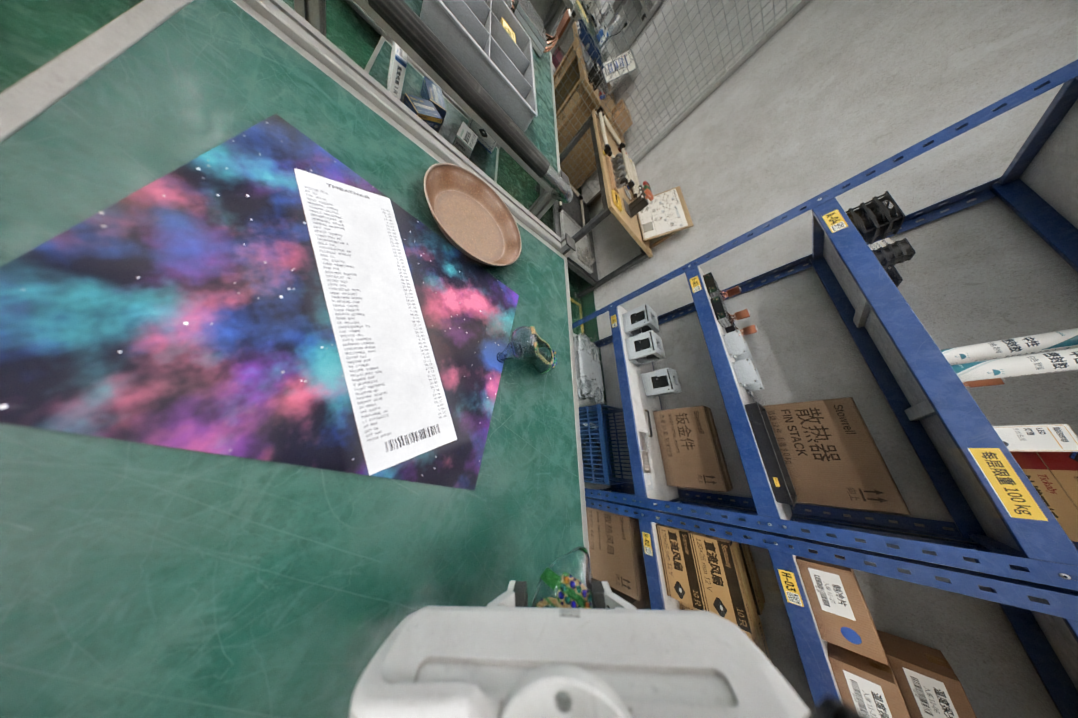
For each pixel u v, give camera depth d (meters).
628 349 1.377
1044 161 0.703
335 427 0.172
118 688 0.103
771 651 0.975
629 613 0.135
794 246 1.193
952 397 0.583
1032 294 0.735
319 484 0.160
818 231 0.970
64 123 0.132
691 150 1.758
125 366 0.123
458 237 0.297
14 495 0.099
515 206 0.395
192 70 0.174
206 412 0.136
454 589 0.196
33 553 0.099
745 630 0.795
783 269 1.194
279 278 0.174
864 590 0.845
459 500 0.217
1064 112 0.626
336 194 0.216
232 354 0.149
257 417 0.149
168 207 0.148
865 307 0.831
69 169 0.129
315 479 0.159
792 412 0.976
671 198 1.710
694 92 1.847
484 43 0.452
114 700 0.101
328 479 0.164
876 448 0.807
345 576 0.156
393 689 0.093
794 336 1.123
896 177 0.990
